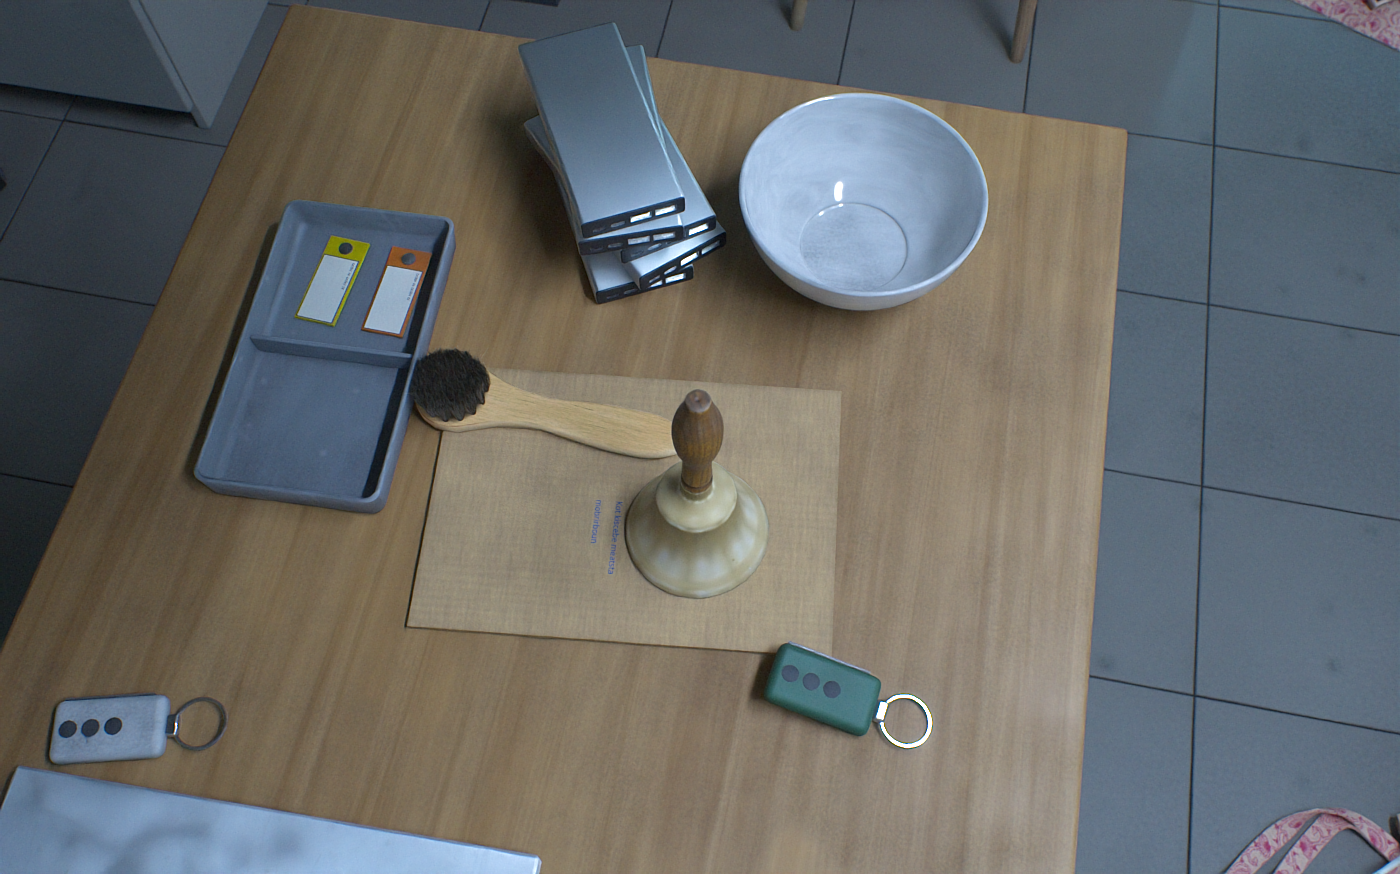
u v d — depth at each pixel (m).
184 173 2.050
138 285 1.959
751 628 0.729
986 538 0.757
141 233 2.001
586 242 0.776
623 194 0.771
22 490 1.813
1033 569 0.748
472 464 0.773
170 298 0.829
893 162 0.837
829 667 0.706
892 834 0.684
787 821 0.687
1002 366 0.806
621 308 0.825
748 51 2.158
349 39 0.923
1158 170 2.051
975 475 0.774
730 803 0.691
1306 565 1.762
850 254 0.833
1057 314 0.823
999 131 0.886
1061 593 0.742
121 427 0.789
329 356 0.800
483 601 0.736
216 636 0.731
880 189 0.844
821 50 2.159
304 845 0.668
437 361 0.776
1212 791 1.631
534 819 0.687
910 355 0.810
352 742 0.705
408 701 0.715
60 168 2.055
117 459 0.779
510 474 0.770
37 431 1.852
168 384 0.801
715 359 0.809
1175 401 1.872
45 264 1.976
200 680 0.720
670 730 0.708
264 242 0.847
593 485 0.767
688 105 0.896
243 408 0.789
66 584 0.745
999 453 0.780
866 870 0.676
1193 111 2.102
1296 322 1.930
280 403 0.791
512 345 0.813
